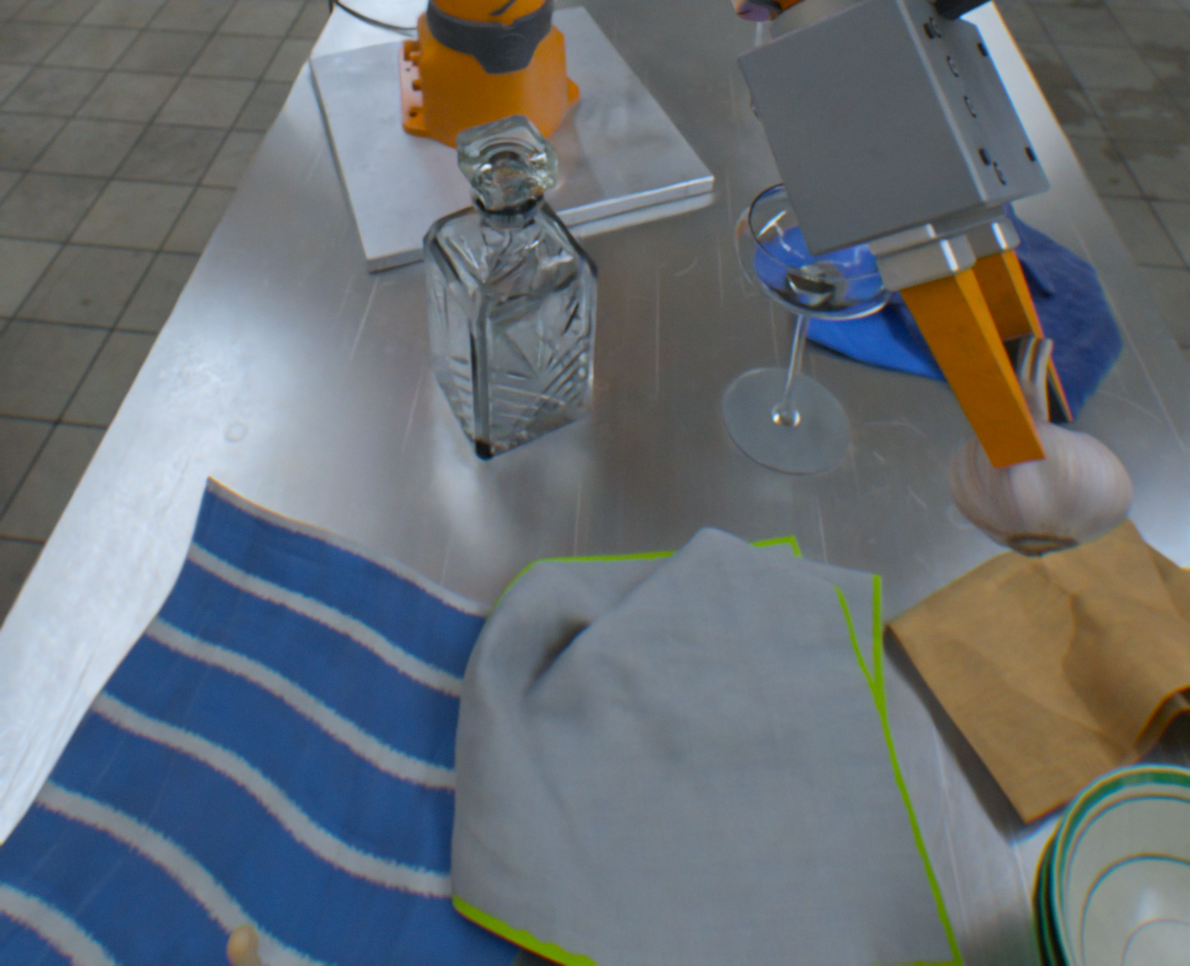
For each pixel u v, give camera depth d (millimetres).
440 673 595
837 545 657
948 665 583
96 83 2565
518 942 477
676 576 618
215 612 627
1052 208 922
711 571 622
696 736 555
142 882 514
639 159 966
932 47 346
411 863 518
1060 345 772
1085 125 2337
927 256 330
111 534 674
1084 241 886
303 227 921
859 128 341
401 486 699
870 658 594
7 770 558
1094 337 766
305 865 518
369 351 799
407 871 515
